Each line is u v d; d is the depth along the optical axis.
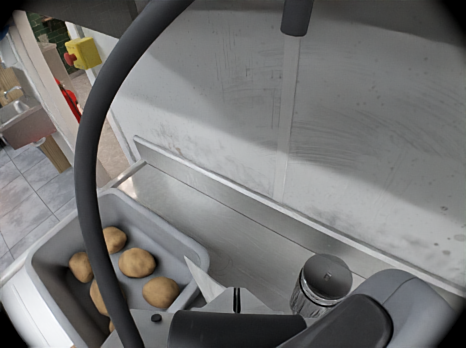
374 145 0.351
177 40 0.452
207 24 0.390
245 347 0.099
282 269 0.573
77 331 0.392
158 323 0.122
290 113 0.403
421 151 0.311
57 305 0.423
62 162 2.213
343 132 0.370
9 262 1.544
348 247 0.504
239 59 0.399
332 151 0.404
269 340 0.101
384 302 0.050
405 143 0.319
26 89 1.555
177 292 0.510
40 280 0.461
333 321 0.055
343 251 0.523
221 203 0.733
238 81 0.430
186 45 0.447
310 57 0.327
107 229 0.631
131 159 1.007
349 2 0.255
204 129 0.583
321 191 0.479
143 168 0.875
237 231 0.658
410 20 0.229
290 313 0.500
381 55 0.271
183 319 0.108
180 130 0.652
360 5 0.250
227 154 0.591
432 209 0.351
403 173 0.348
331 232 0.516
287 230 0.607
